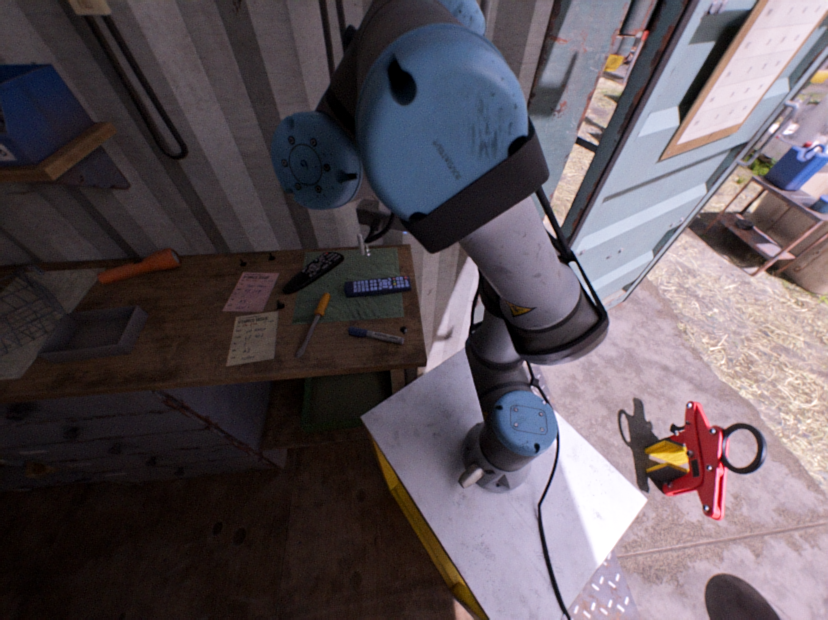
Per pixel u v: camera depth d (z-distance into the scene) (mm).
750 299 2193
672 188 1262
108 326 739
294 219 903
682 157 1026
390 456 573
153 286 831
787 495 1392
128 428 845
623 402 1661
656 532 1292
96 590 1126
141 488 1339
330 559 1204
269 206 867
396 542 1244
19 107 492
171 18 550
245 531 1253
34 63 569
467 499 531
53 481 1233
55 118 547
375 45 114
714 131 992
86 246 892
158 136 618
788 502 1374
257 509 1303
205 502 1313
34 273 849
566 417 1600
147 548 1209
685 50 707
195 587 1141
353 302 812
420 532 1097
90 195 754
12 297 792
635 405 1652
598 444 1517
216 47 594
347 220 912
